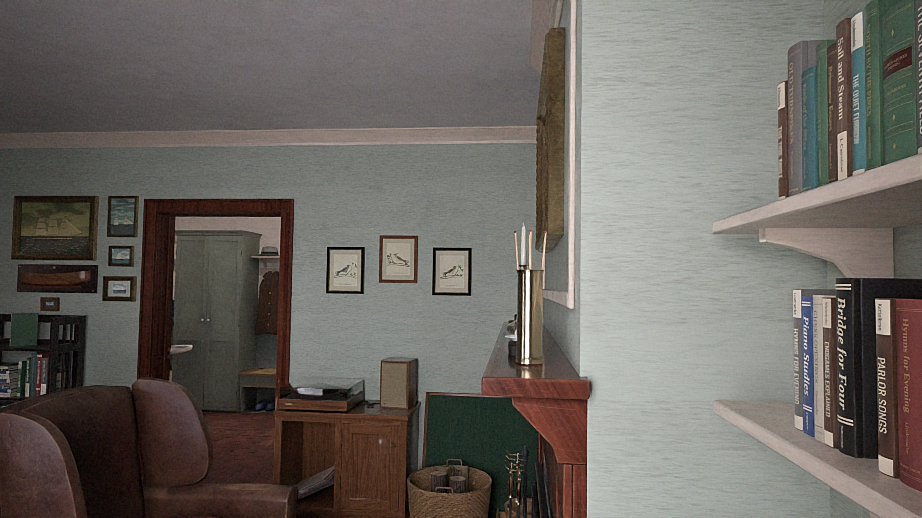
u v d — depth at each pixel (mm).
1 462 1779
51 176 4137
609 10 1059
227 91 3133
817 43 753
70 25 2356
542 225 2109
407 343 3807
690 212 1027
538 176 2153
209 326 6432
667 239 1029
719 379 1009
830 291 740
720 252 1018
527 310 1172
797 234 834
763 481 994
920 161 462
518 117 3528
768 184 1015
